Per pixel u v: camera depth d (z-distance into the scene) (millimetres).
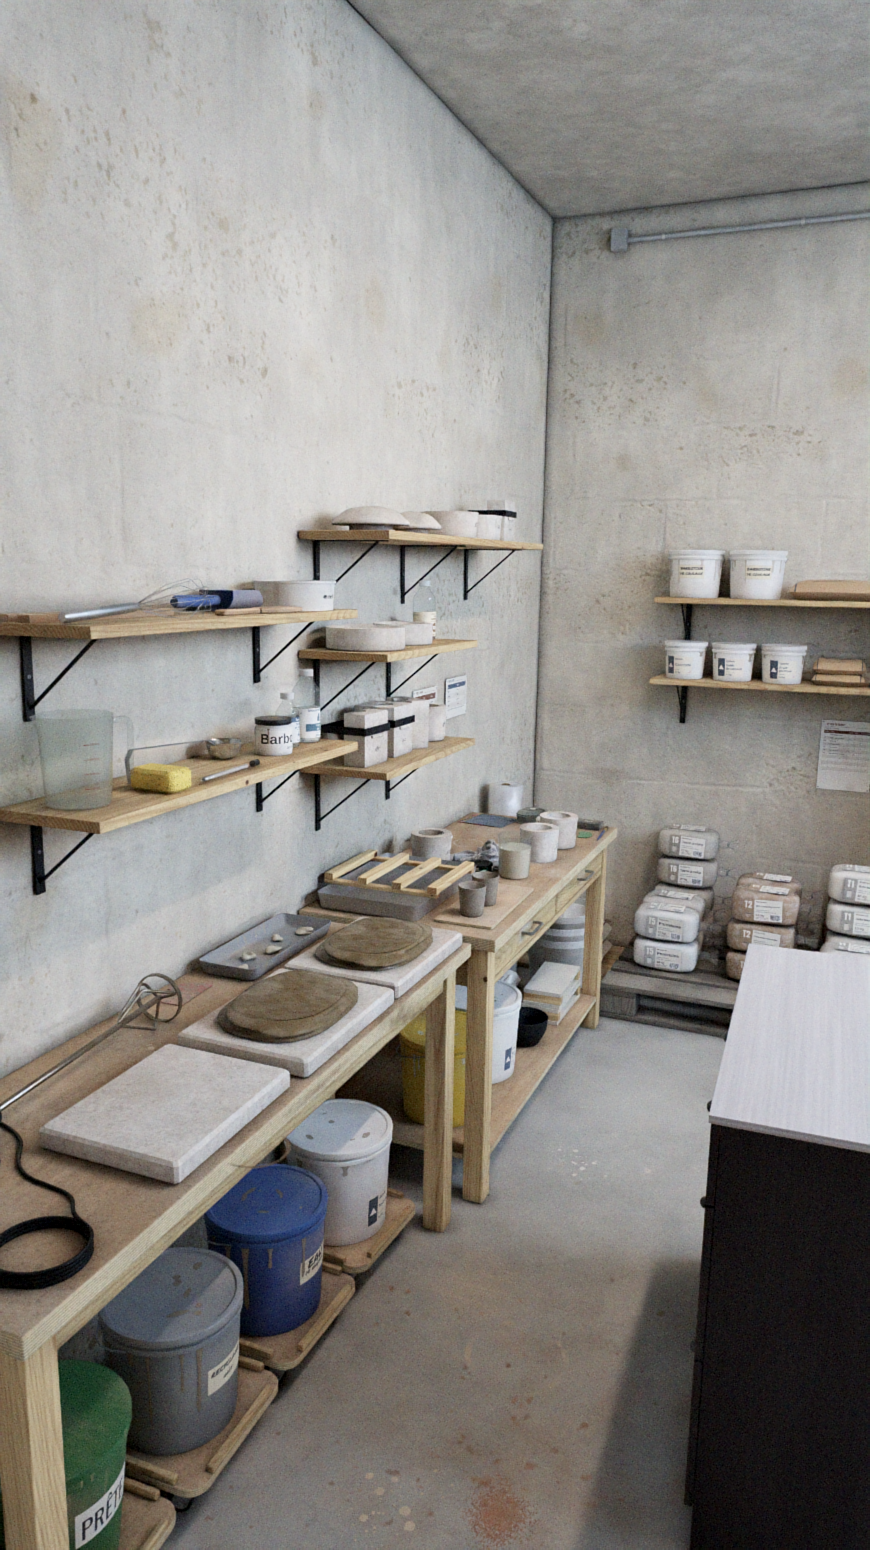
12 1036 2050
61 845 2126
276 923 2877
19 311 1905
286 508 2801
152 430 2273
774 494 4447
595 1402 2299
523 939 3172
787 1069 1952
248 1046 2085
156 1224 1593
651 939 4413
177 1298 2075
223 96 2398
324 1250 2614
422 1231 2885
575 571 4834
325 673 3079
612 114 3540
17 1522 1461
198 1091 1904
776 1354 1819
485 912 3017
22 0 1850
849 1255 1744
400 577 3489
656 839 4899
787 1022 2156
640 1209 2998
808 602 4203
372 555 3293
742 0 2825
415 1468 2124
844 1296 1759
